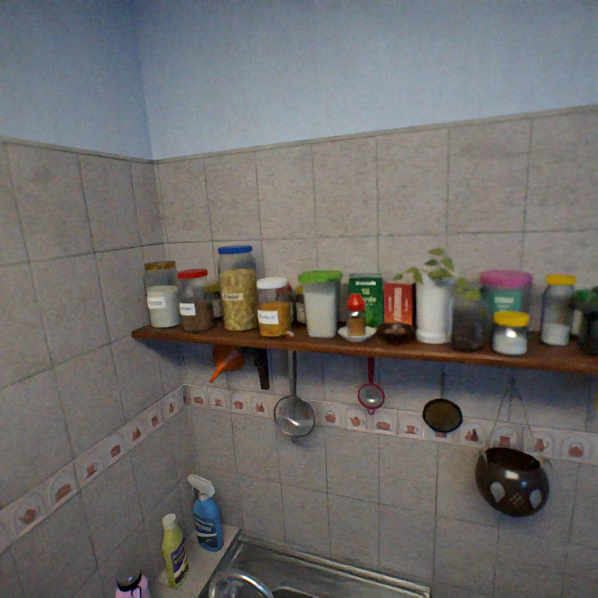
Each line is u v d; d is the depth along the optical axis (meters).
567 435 0.839
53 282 0.773
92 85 0.845
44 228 0.751
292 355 0.969
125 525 0.976
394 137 0.814
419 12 0.743
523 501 0.761
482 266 0.816
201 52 0.916
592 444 0.824
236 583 1.025
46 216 0.754
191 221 1.040
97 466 0.889
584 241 0.741
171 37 0.933
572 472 0.855
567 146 0.714
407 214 0.843
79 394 0.838
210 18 0.888
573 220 0.739
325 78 0.833
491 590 0.997
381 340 0.802
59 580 0.803
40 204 0.741
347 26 0.793
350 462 1.052
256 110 0.904
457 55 0.739
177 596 1.044
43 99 0.741
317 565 1.157
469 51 0.731
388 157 0.828
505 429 0.883
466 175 0.784
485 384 0.874
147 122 1.011
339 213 0.895
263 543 1.224
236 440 1.175
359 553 1.118
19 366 0.713
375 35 0.779
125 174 0.944
